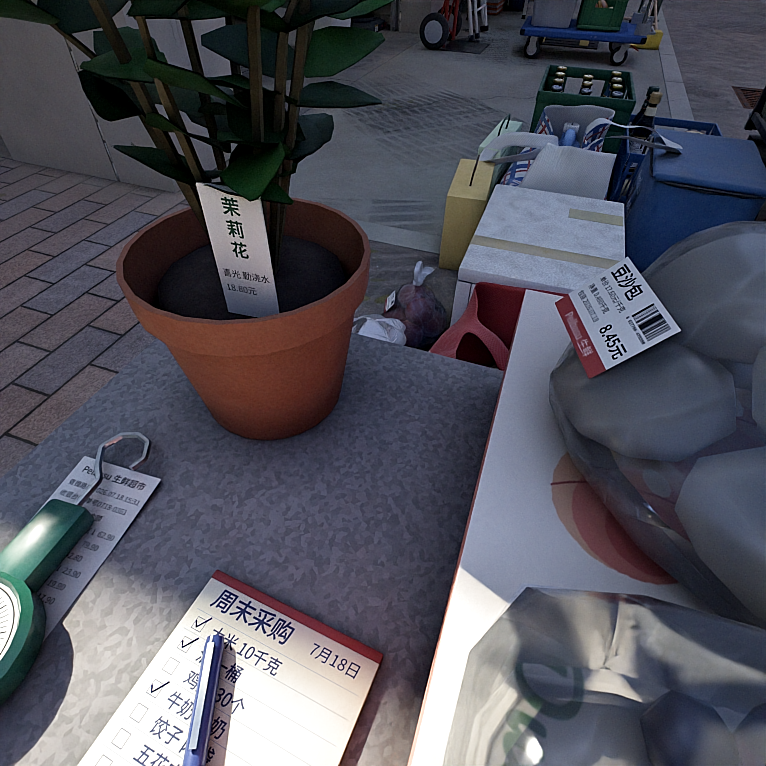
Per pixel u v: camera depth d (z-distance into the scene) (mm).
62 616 248
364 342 407
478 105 2358
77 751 209
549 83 1736
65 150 1643
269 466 316
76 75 1433
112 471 306
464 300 915
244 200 210
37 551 253
